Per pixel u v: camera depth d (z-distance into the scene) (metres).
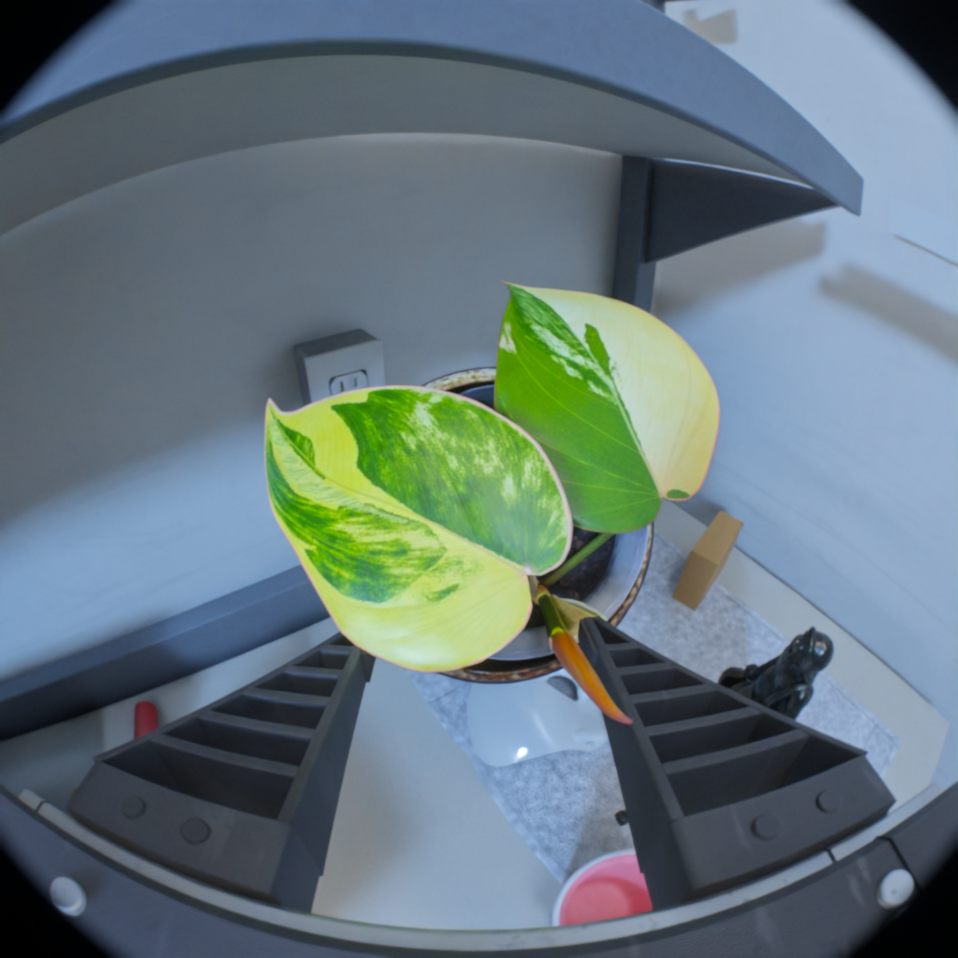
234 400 0.380
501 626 0.093
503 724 0.374
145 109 0.089
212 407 0.370
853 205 0.240
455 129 0.311
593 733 0.364
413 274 0.420
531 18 0.072
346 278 0.385
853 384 0.428
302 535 0.103
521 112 0.224
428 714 0.415
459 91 0.166
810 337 0.460
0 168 0.059
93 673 0.348
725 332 0.569
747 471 0.615
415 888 0.271
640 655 0.092
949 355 0.298
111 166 0.152
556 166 0.434
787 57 0.283
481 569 0.097
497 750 0.364
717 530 0.498
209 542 0.431
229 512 0.430
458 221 0.414
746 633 0.471
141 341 0.300
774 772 0.058
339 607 0.096
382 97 0.169
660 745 0.066
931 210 0.246
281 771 0.056
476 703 0.398
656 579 0.549
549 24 0.075
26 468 0.269
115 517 0.351
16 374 0.232
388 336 0.441
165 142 0.151
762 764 0.057
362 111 0.200
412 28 0.063
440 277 0.438
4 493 0.258
